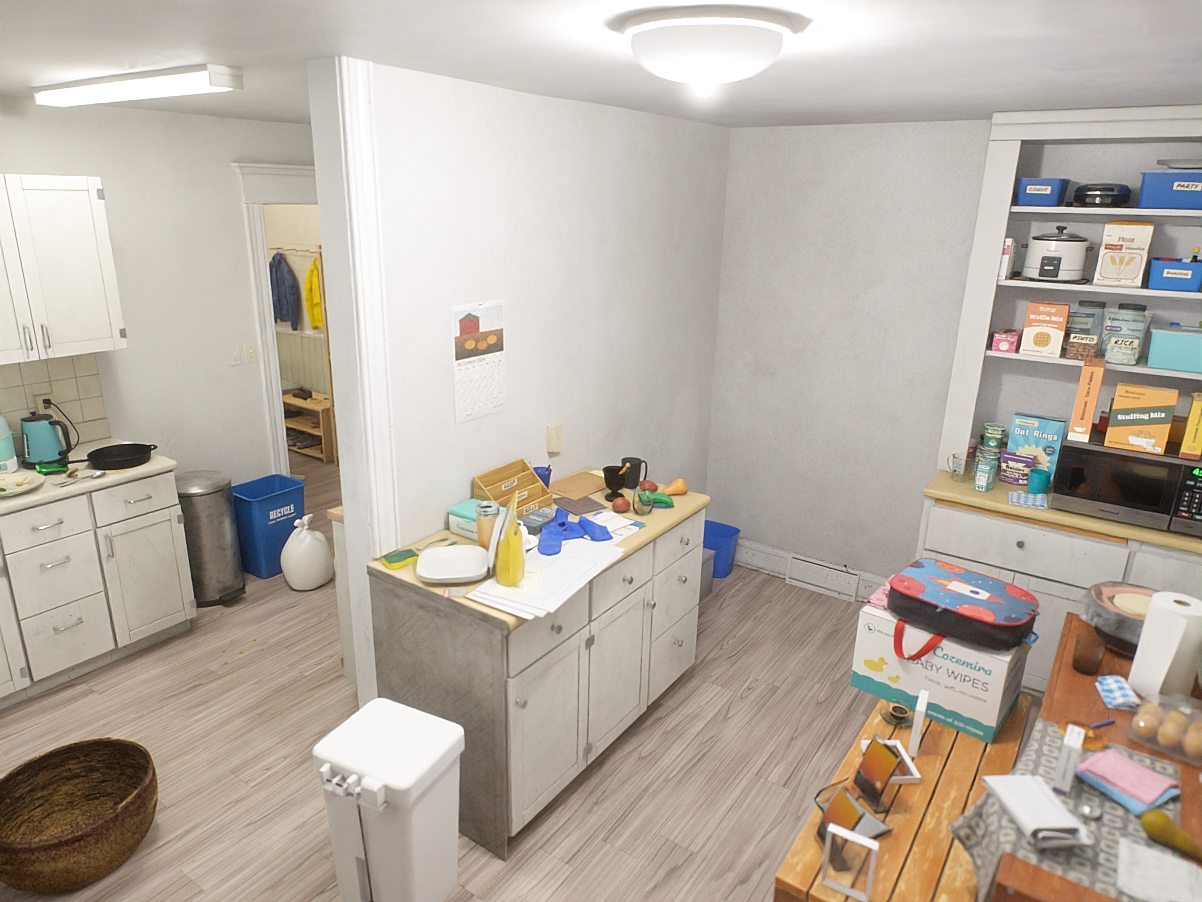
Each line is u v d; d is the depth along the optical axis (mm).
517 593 2459
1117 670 2357
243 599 4288
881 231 3902
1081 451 3119
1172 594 2223
